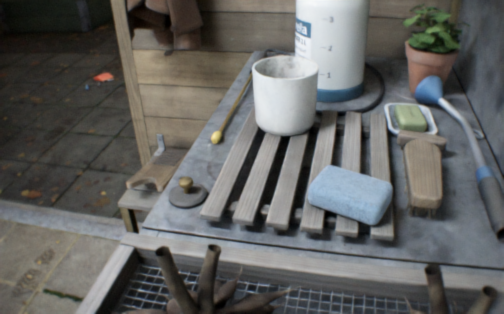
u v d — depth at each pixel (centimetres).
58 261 171.3
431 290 33.4
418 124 78.0
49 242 181.1
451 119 84.9
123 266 50.5
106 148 246.9
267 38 120.5
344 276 48.3
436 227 58.4
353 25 84.3
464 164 71.2
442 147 71.1
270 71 79.2
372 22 111.7
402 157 73.7
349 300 55.5
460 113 82.0
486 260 52.5
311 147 77.4
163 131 145.4
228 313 44.0
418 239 56.6
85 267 168.5
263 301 42.9
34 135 263.9
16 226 190.0
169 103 139.0
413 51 88.6
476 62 87.8
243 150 72.0
